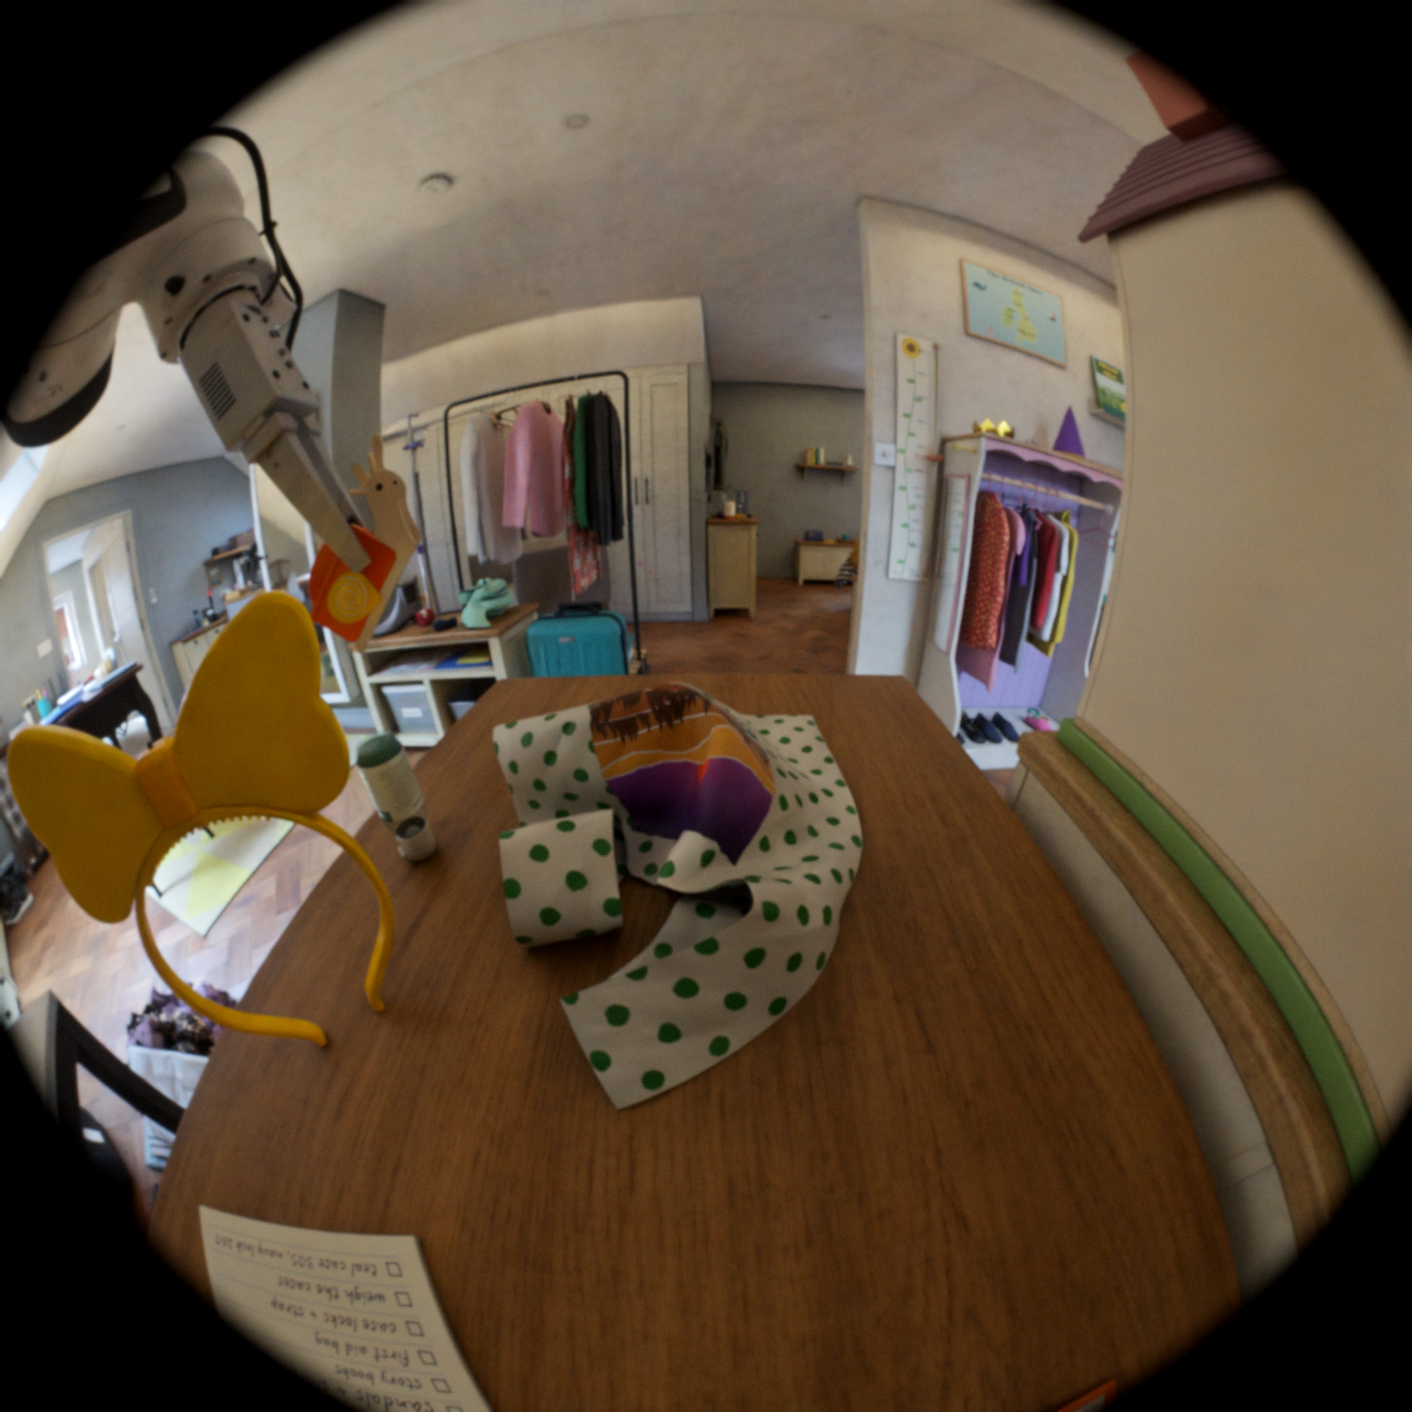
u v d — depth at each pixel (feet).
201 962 1.899
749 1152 0.402
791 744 1.292
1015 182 1.775
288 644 0.340
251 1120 0.219
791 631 10.613
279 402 0.364
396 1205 0.233
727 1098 0.476
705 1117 0.449
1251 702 0.432
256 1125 0.218
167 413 2.456
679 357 8.143
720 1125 0.439
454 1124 0.380
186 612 6.391
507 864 0.642
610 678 1.776
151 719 2.464
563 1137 0.402
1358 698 0.190
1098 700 0.892
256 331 0.266
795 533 16.370
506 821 0.995
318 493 0.497
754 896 0.593
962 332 3.859
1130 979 0.583
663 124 1.710
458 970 0.623
